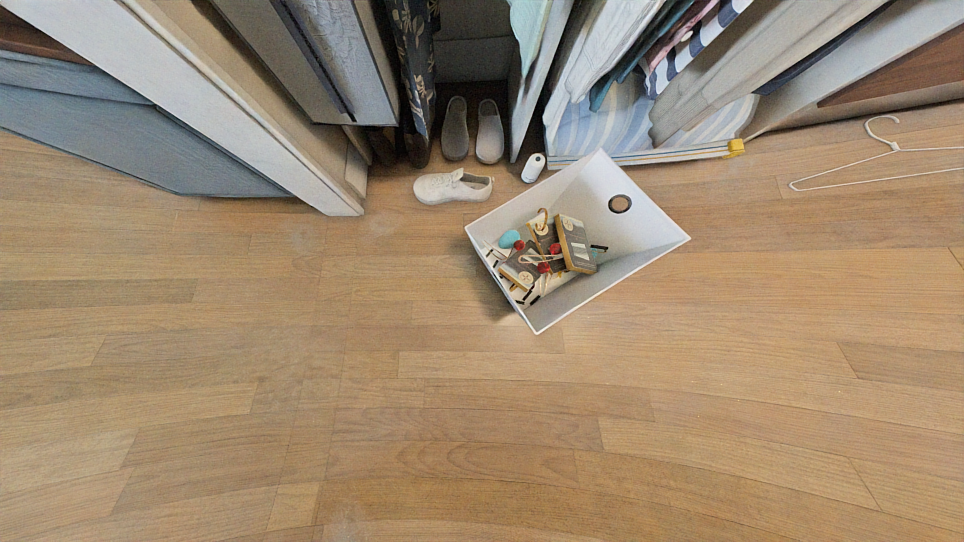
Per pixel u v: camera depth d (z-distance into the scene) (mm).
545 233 652
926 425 630
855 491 605
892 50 611
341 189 647
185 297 747
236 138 461
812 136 783
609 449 617
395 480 617
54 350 727
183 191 757
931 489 608
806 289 691
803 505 598
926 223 719
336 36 354
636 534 585
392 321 706
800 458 614
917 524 597
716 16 402
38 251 789
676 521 590
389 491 613
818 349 660
